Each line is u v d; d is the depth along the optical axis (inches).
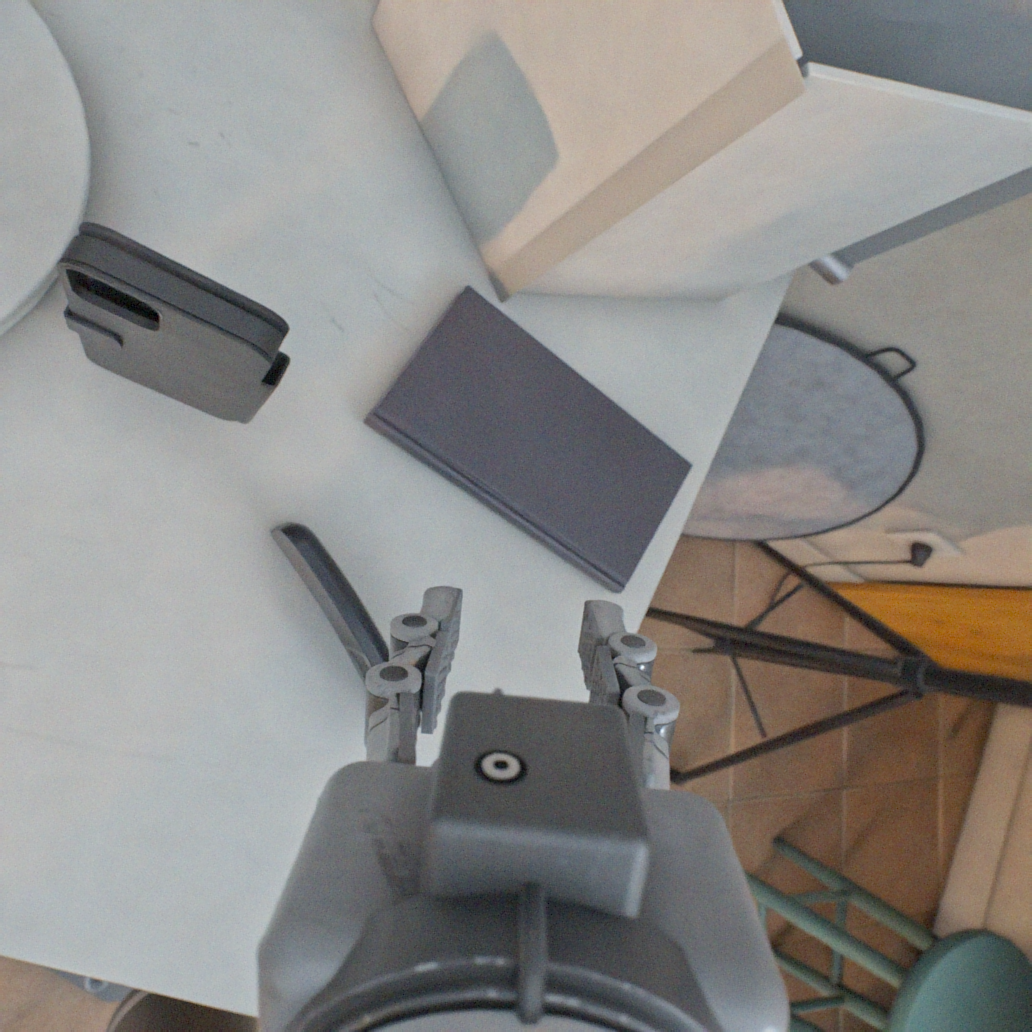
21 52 12.97
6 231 12.71
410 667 7.97
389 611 16.75
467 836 3.98
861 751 61.19
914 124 11.70
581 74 12.92
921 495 41.93
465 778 4.30
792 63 9.84
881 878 61.26
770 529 46.95
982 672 62.31
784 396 35.74
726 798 55.03
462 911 4.01
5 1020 35.83
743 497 44.63
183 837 14.70
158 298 9.67
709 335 21.20
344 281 16.78
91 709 14.17
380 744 7.00
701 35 10.75
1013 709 67.52
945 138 12.32
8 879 13.46
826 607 60.53
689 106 11.46
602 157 13.43
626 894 4.05
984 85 14.71
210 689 15.08
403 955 3.84
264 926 15.23
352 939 4.13
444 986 3.72
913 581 53.92
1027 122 12.05
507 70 14.39
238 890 15.07
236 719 15.25
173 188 15.37
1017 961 39.86
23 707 13.71
